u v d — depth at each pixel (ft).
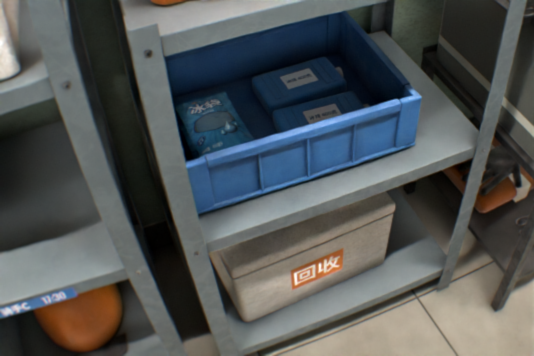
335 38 3.927
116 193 2.386
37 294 2.529
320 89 3.574
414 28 4.614
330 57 3.995
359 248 4.032
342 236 3.813
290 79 3.621
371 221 3.890
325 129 3.010
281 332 3.895
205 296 3.152
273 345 4.145
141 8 2.196
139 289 2.849
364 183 3.242
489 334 4.280
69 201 2.998
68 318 3.335
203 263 2.959
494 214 4.720
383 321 4.356
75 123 2.074
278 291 3.853
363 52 3.661
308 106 3.445
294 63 3.908
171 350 3.359
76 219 2.911
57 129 3.417
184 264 4.634
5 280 2.553
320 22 3.792
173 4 2.220
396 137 3.327
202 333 4.168
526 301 4.510
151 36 2.023
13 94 1.870
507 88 3.646
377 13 4.242
